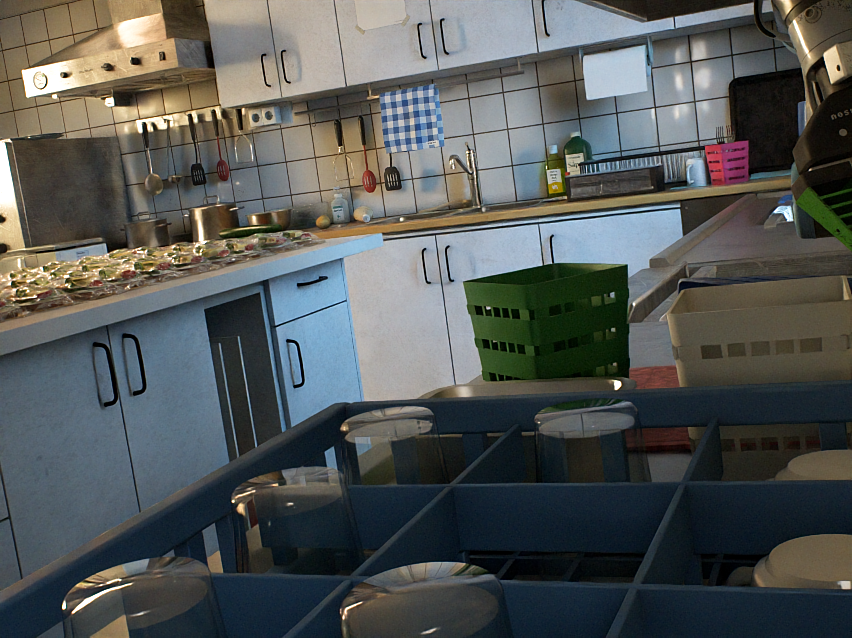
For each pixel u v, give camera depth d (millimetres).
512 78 4349
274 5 4317
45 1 5188
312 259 2784
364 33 4187
